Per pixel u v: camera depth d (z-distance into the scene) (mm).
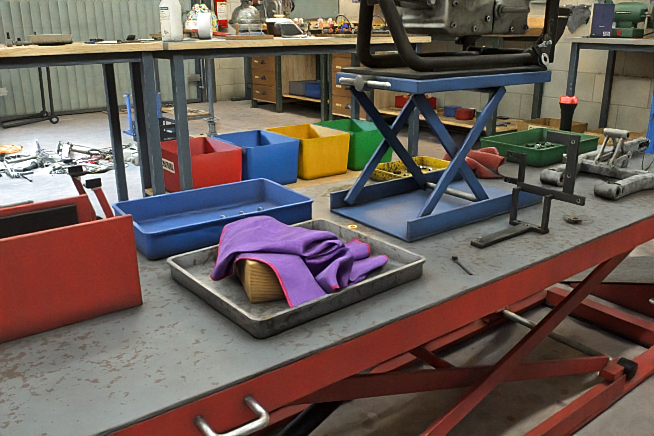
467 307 843
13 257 671
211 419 614
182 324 737
